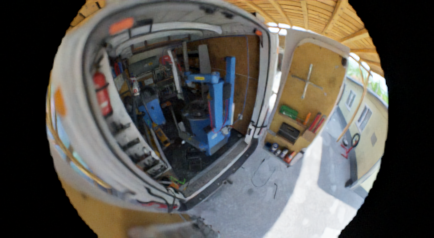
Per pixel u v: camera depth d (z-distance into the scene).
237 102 1.798
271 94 1.200
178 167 1.474
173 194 0.785
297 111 0.942
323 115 0.602
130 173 0.344
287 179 1.553
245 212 1.171
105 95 0.293
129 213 0.133
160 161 0.895
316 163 1.611
